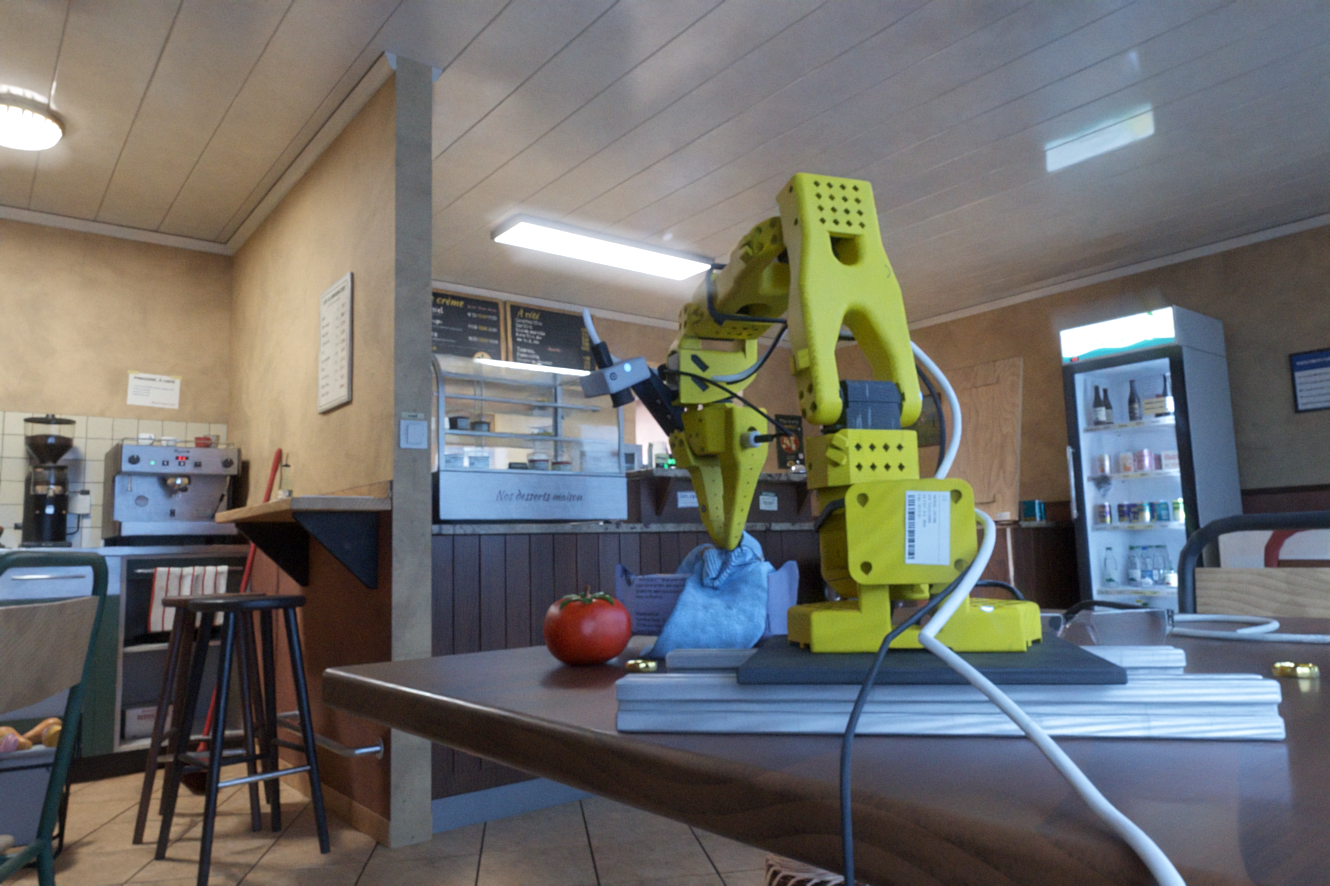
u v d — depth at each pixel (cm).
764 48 286.3
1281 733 30.7
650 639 73.6
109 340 413.1
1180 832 21.7
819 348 45.8
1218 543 446.4
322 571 314.4
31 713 271.9
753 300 57.8
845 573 45.4
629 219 429.6
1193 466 438.2
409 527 269.2
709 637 58.6
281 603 253.3
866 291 48.0
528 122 330.5
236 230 427.8
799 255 47.8
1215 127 351.2
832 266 47.7
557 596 302.9
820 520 46.1
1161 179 400.6
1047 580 496.0
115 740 352.1
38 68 285.3
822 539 46.7
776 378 683.9
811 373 45.6
